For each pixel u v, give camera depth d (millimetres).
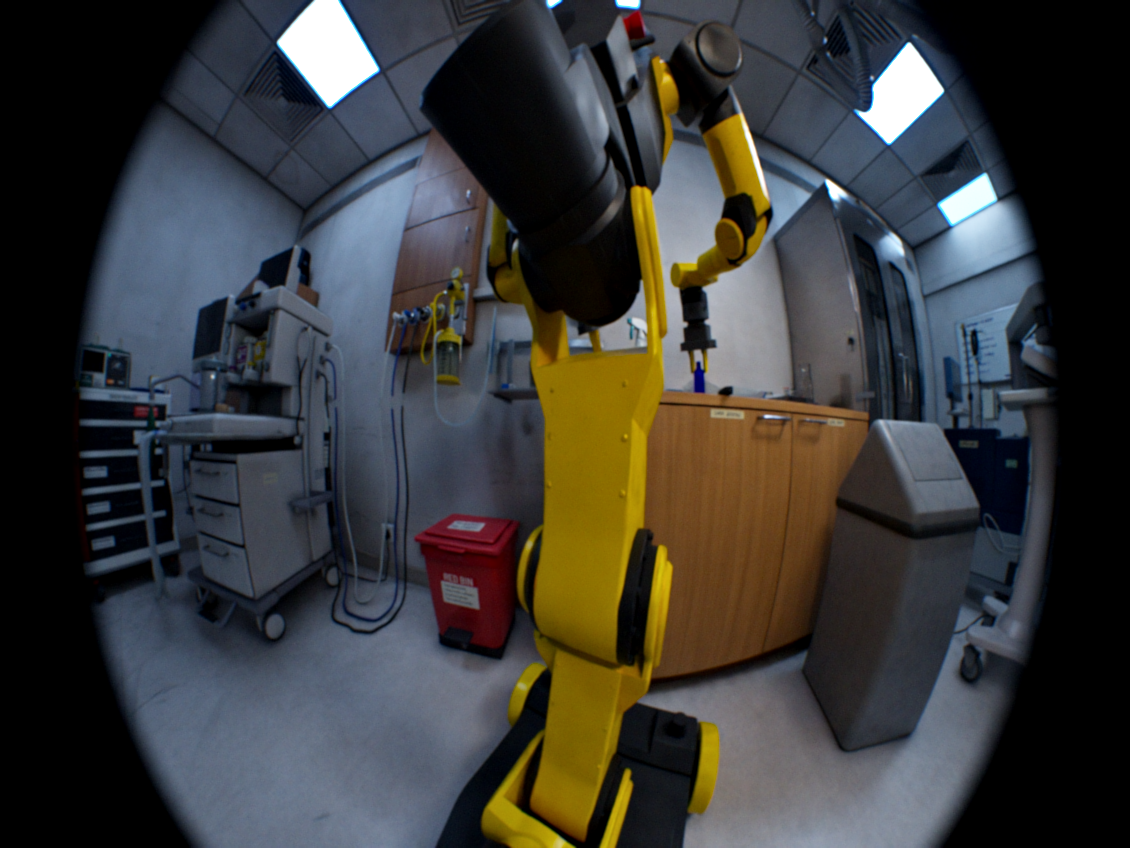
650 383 238
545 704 498
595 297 244
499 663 821
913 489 230
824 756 246
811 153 901
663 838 198
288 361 683
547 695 512
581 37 132
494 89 81
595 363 247
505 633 902
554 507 263
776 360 1079
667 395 637
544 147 118
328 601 860
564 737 254
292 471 752
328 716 379
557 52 78
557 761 246
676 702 622
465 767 417
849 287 597
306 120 631
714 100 220
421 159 1103
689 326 651
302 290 1114
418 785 330
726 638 634
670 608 646
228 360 494
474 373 1191
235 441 475
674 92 228
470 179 1080
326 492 881
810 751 284
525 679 570
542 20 61
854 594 380
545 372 277
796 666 574
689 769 305
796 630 610
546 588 248
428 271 1101
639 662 259
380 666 652
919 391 523
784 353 1074
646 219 182
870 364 565
